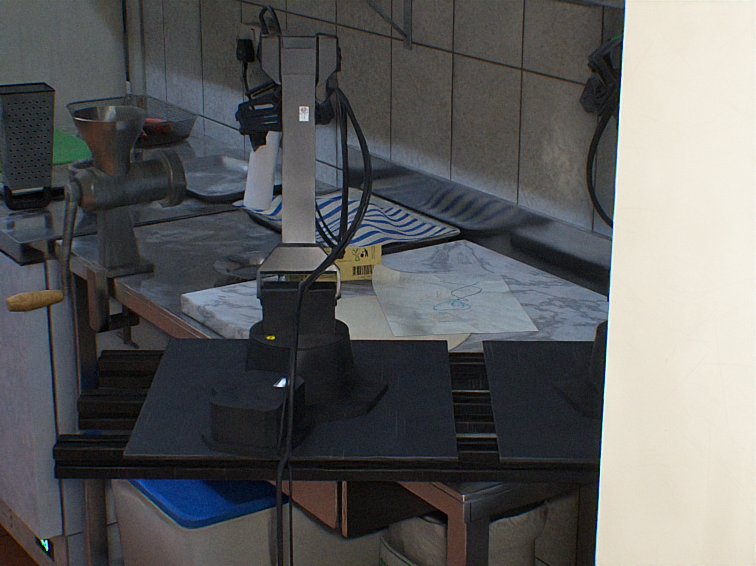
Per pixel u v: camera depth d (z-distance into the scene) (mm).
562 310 2351
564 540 2763
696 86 590
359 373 1950
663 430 640
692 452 627
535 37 2587
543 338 2233
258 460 1769
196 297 2403
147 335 2985
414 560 2599
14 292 2854
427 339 2223
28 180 2948
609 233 2516
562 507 2751
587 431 1801
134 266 2608
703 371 614
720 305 599
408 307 2355
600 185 2514
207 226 2890
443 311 2338
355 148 3066
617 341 655
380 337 2230
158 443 1765
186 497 2691
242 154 3440
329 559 2812
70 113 3652
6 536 3553
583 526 2709
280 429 1709
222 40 3528
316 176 3277
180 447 1755
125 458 1737
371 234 2714
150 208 3008
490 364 2006
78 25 3853
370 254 2466
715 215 593
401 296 2405
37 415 2901
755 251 579
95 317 2616
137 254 2624
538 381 1950
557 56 2548
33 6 3770
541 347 2066
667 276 622
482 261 2587
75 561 3030
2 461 3095
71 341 2852
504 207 2685
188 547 2634
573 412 1855
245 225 2897
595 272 2510
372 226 2743
